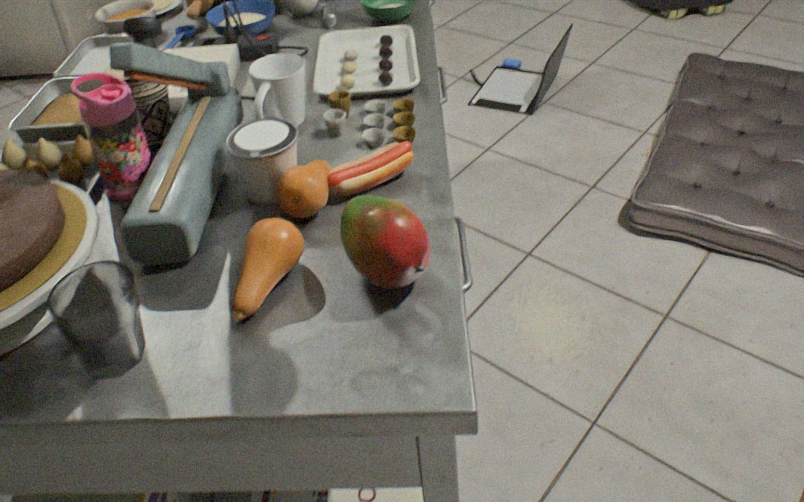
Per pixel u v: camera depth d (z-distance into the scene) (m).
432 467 0.748
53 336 0.808
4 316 0.729
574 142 2.531
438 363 0.723
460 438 1.599
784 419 1.561
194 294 0.842
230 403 0.707
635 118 2.625
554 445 1.563
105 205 1.012
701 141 2.283
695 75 2.602
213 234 0.932
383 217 0.769
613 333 1.805
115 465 0.786
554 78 2.915
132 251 0.875
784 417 1.565
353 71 1.266
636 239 2.084
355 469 0.770
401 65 1.287
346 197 0.970
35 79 3.420
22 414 0.721
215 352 0.764
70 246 0.808
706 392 1.637
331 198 0.972
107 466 0.787
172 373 0.746
